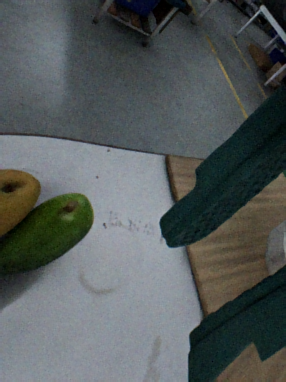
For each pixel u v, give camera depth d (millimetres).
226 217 100
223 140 2157
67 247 240
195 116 2075
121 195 353
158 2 2139
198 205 88
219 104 2526
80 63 1488
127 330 269
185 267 355
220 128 2245
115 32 1979
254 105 3230
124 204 348
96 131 1287
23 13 1422
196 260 364
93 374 249
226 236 439
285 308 63
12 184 225
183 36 2960
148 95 1803
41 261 234
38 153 306
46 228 225
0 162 283
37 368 238
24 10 1441
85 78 1448
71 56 1464
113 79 1632
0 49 1206
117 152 395
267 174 90
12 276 247
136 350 268
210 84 2668
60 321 249
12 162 287
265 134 79
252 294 70
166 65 2254
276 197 645
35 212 234
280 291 65
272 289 67
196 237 99
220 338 71
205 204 86
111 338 261
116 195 347
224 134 2231
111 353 258
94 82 1486
